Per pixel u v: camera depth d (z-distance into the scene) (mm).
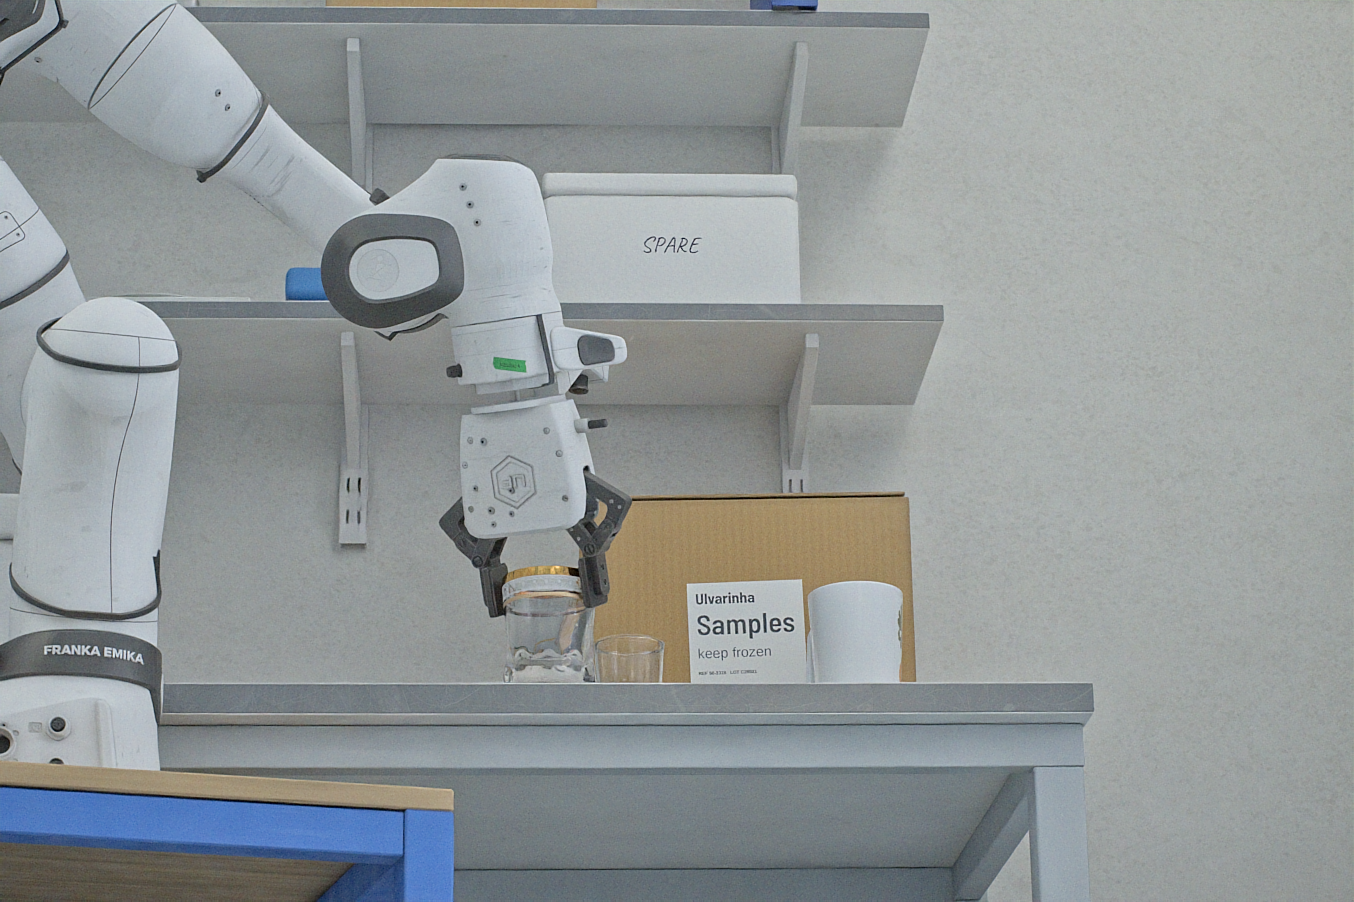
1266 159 3388
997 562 3230
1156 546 3244
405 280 2541
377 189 2608
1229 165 3384
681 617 2857
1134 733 3180
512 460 2575
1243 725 3188
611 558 2875
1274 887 3137
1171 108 3402
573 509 2561
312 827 2231
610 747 2561
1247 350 3317
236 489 3215
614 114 3318
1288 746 3183
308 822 2231
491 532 2590
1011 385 3292
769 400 3239
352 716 2534
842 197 3349
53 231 2506
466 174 2551
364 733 2554
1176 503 3260
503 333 2552
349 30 3132
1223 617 3223
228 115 2584
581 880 3058
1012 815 2733
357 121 3227
